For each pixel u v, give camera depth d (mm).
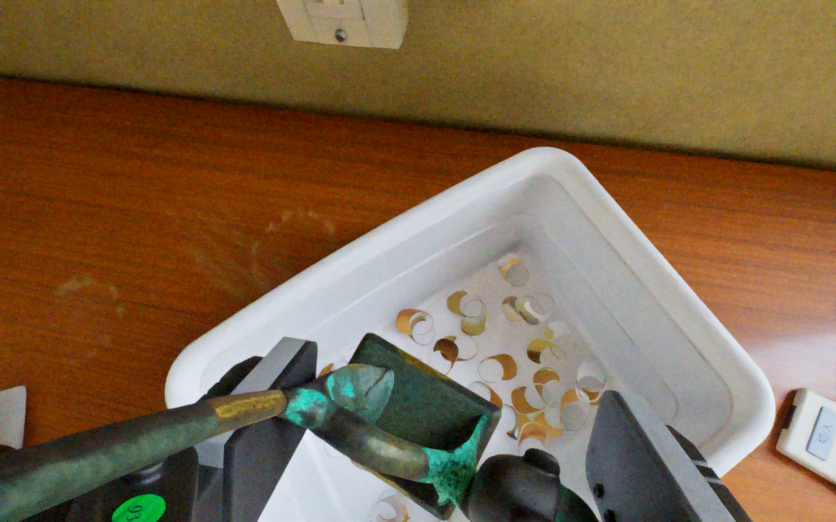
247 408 58
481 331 306
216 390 79
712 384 206
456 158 360
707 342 201
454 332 310
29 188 388
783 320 294
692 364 212
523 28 275
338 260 226
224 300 336
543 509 70
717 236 318
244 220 358
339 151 372
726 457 180
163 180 378
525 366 298
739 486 265
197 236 357
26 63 424
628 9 250
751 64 268
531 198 266
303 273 224
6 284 358
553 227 268
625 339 254
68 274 355
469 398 107
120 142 397
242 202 364
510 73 313
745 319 297
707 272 310
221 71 376
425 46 305
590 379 292
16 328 343
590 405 286
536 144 357
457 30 287
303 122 386
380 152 368
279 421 79
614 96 314
